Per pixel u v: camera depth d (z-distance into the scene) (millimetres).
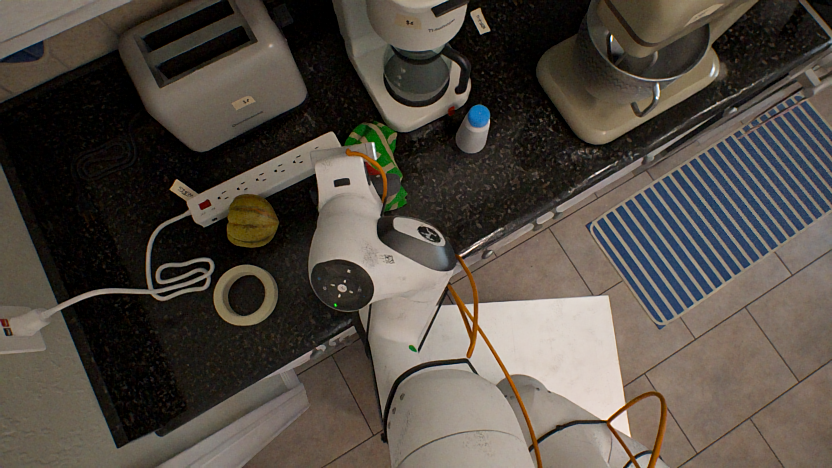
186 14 701
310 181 845
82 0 360
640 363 1671
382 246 496
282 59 720
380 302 535
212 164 848
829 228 1801
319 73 894
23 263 668
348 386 1633
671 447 1609
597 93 784
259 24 701
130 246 811
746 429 1628
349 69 898
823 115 1911
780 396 1657
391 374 483
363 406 1617
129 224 819
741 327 1708
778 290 1742
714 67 877
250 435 1035
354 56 857
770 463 1604
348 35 795
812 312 1726
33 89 766
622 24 629
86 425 618
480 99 889
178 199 832
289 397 1419
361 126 850
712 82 908
